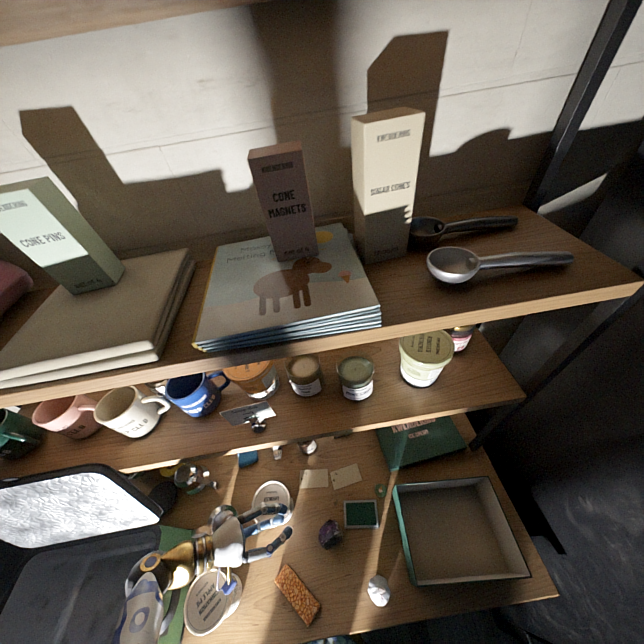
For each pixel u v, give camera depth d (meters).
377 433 0.820
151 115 0.311
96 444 0.546
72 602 0.648
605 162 0.427
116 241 0.415
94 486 0.491
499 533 0.621
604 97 0.359
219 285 0.335
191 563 0.473
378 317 0.285
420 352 0.481
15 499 0.484
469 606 0.576
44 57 0.267
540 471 0.659
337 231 0.395
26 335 0.304
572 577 0.616
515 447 0.740
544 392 0.601
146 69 0.283
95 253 0.328
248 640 0.580
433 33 0.292
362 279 0.308
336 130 0.346
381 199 0.308
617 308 0.327
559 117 0.370
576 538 0.584
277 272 0.339
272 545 0.544
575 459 0.550
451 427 0.805
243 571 0.660
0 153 0.318
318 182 0.391
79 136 0.316
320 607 0.601
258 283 0.327
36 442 0.525
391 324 0.291
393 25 0.283
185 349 0.302
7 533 0.545
